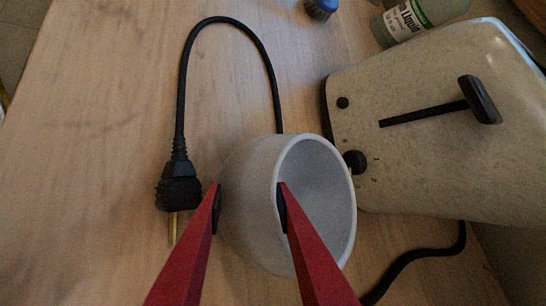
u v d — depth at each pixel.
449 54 0.203
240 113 0.236
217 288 0.157
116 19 0.209
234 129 0.224
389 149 0.217
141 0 0.232
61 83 0.163
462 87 0.168
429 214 0.201
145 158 0.172
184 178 0.161
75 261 0.127
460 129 0.181
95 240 0.135
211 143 0.205
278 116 0.253
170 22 0.239
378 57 0.265
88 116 0.164
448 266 0.299
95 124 0.164
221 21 0.272
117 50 0.198
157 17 0.234
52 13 0.180
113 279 0.132
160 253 0.149
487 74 0.179
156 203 0.157
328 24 0.406
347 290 0.069
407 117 0.211
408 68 0.226
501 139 0.164
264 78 0.273
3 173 0.128
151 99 0.195
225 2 0.294
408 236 0.284
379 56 0.265
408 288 0.247
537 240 0.343
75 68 0.173
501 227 0.367
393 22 0.464
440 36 0.217
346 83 0.277
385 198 0.214
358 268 0.224
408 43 0.246
